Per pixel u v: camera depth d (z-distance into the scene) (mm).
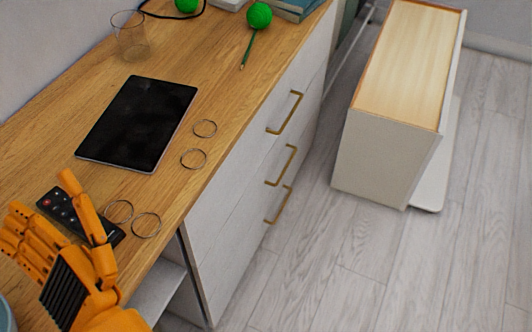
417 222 1622
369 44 2321
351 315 1395
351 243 1560
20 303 625
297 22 1082
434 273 1494
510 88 2121
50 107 880
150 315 892
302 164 1786
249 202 1149
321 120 1950
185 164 794
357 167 1559
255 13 1021
